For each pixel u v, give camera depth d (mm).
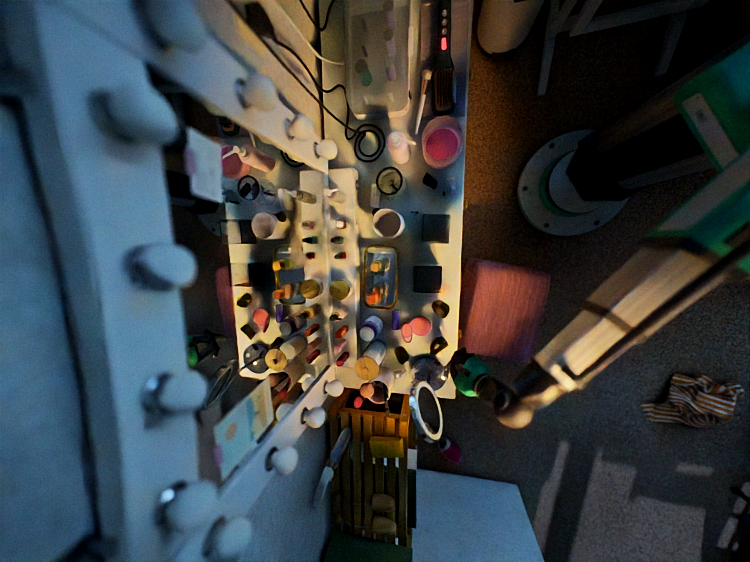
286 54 703
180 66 360
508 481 1718
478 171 1489
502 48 1327
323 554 1039
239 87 452
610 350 458
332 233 864
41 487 294
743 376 1400
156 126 276
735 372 1403
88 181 270
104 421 303
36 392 285
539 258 1492
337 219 854
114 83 292
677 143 921
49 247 289
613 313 477
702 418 1361
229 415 464
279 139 576
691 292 422
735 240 425
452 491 1658
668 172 1008
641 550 1621
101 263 279
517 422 544
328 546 1000
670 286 457
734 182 444
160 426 342
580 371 511
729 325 1378
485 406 1676
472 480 1729
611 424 1547
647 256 490
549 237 1467
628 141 1069
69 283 283
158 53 335
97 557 344
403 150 734
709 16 1240
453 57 768
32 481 288
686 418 1440
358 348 928
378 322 886
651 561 1619
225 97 431
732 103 531
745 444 1443
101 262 279
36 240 281
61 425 303
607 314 479
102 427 305
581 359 508
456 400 1708
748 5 1216
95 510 337
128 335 304
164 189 339
